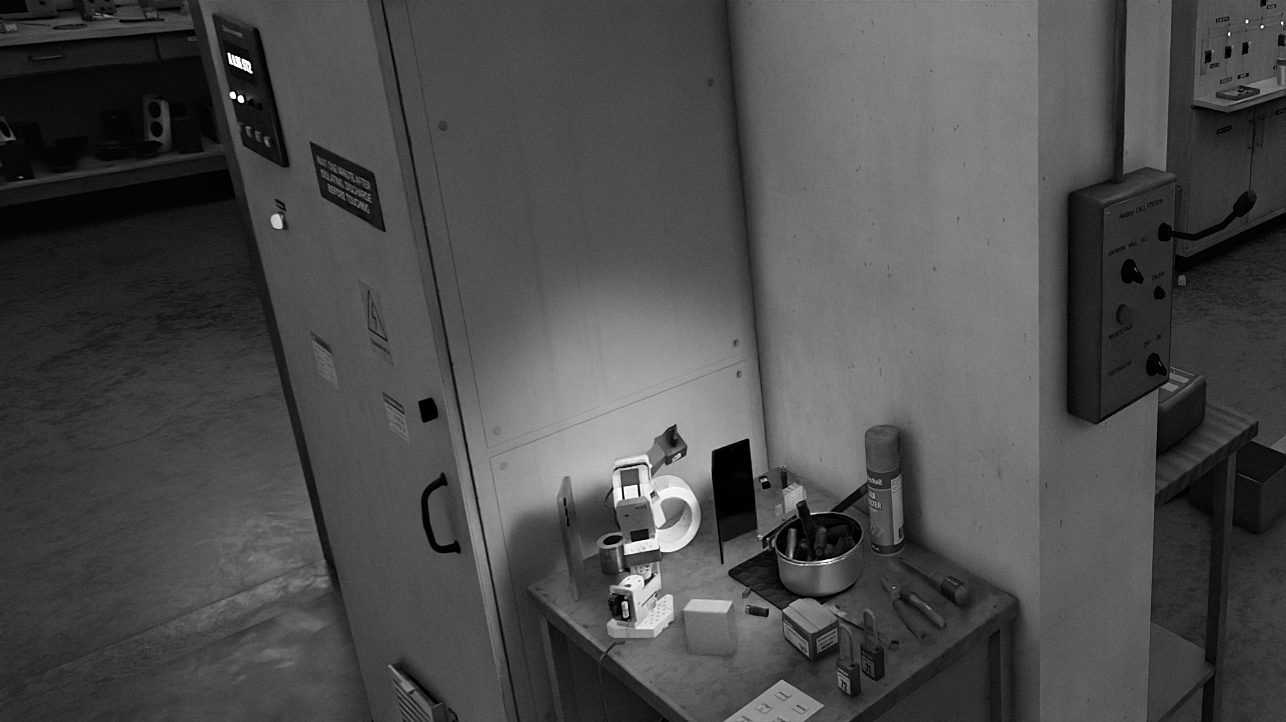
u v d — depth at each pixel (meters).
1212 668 3.024
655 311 2.145
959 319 1.956
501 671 2.056
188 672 3.178
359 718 3.057
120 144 6.297
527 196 1.904
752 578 2.051
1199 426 2.784
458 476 1.920
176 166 6.349
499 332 1.916
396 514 2.168
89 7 6.151
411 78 1.725
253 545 3.710
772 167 2.171
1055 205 1.810
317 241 2.049
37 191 5.909
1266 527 4.097
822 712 1.765
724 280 2.254
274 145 2.023
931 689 2.291
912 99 1.888
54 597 3.431
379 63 1.689
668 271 2.149
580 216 1.986
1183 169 6.182
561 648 2.043
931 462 2.104
